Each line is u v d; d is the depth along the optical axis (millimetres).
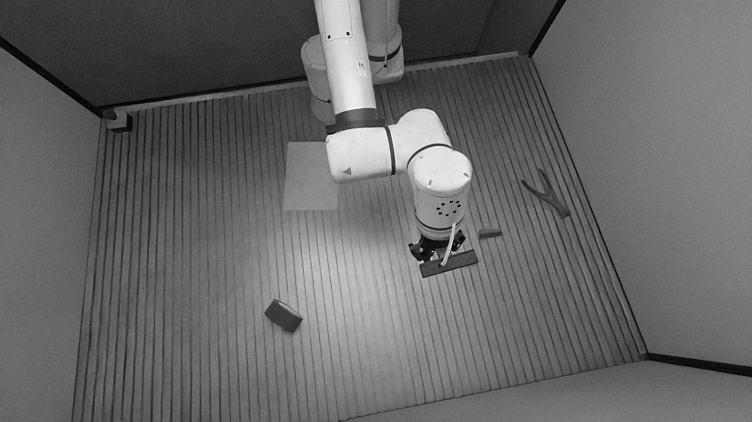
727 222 775
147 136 1304
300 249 1167
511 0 1778
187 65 1993
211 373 1054
